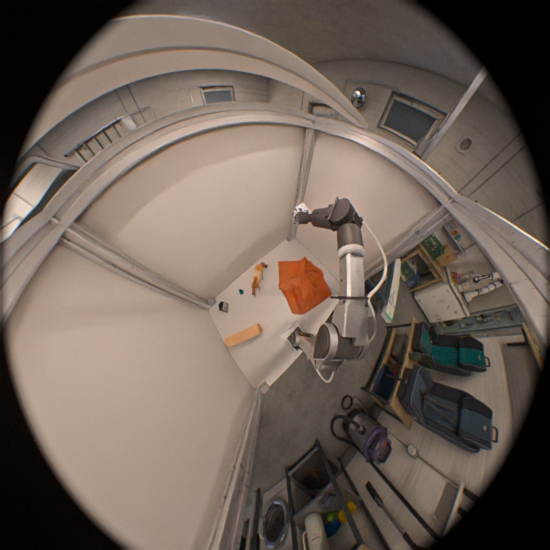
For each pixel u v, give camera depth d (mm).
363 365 993
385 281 562
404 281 1534
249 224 445
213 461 78
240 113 122
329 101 75
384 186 207
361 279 151
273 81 1048
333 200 399
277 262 715
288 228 715
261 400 339
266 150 248
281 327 556
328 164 310
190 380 187
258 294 625
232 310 581
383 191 218
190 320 353
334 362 168
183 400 133
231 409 226
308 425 743
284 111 153
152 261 209
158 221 173
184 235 257
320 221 258
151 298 207
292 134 244
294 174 398
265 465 517
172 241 235
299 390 923
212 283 509
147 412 62
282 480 415
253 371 460
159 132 65
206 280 461
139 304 157
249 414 250
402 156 112
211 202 261
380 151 145
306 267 700
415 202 151
